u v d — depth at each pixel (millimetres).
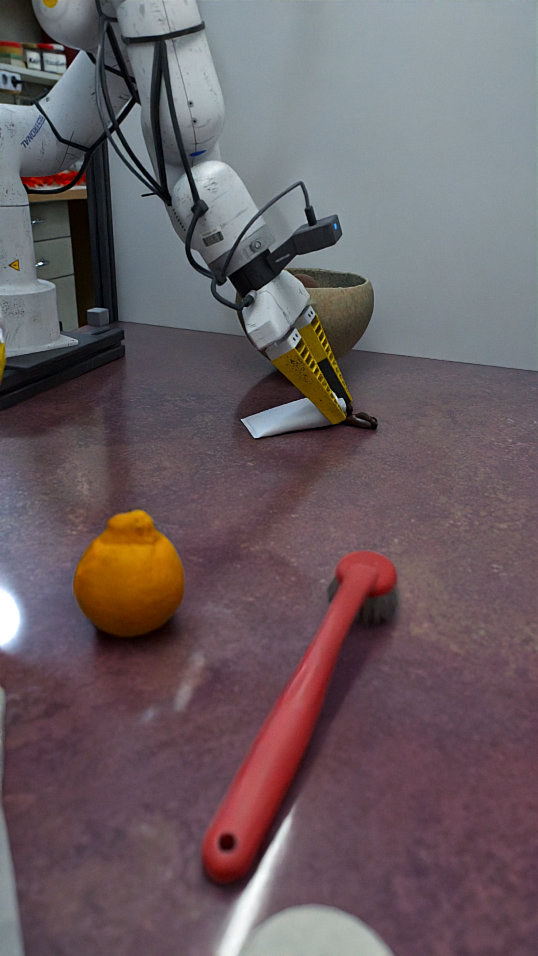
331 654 398
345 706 404
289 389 948
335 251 1107
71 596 492
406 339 1123
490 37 935
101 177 1163
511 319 1059
